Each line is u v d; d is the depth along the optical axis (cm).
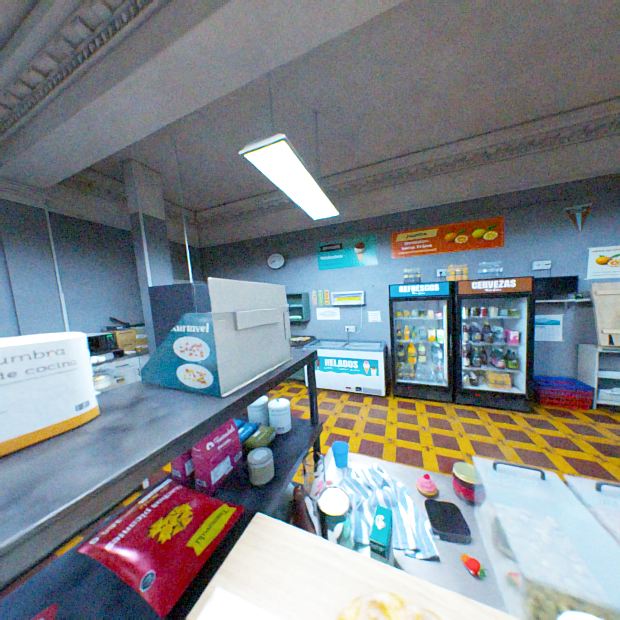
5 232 229.0
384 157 284.6
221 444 66.3
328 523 53.0
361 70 175.0
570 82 192.1
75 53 140.7
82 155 195.8
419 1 135.5
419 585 35.6
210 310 201.7
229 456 68.5
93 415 41.7
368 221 323.6
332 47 158.3
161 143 244.7
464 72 179.8
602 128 223.8
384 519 51.8
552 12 143.4
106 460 30.4
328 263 353.3
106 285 309.2
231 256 427.6
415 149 271.5
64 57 144.1
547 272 254.5
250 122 221.1
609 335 221.1
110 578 43.5
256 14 104.8
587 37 158.4
